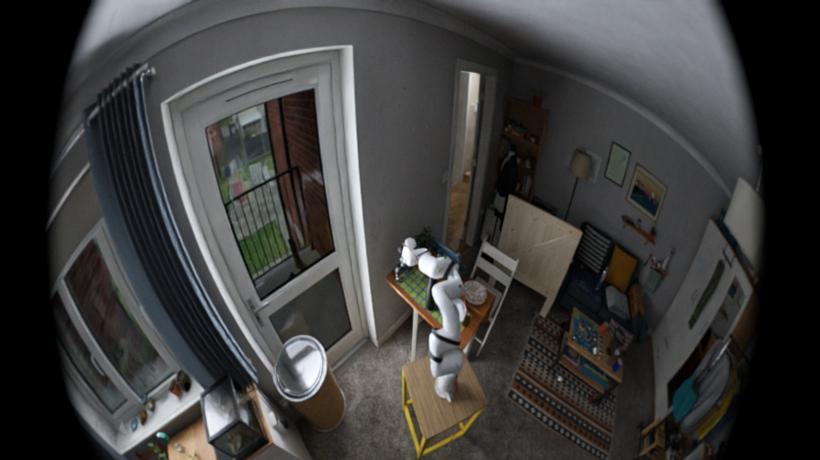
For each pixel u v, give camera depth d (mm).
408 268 1495
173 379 608
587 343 1449
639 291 1550
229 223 864
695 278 738
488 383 1763
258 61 645
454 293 1009
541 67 2133
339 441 1384
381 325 1986
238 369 775
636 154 1468
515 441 1330
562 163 2381
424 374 1199
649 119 1172
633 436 847
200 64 417
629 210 1727
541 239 2004
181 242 495
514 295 2523
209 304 644
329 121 1131
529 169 2574
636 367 1381
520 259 2249
